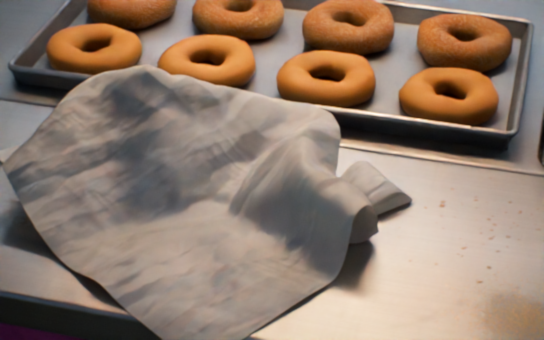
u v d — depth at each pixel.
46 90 1.104
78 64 1.101
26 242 0.907
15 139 1.031
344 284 0.871
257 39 1.185
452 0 1.280
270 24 1.171
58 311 0.851
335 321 0.836
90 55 1.107
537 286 0.870
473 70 1.127
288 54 1.160
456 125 1.018
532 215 0.946
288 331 0.826
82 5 1.240
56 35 1.139
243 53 1.110
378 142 1.035
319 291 0.864
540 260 0.897
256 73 1.127
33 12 1.243
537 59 1.170
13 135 1.037
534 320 0.836
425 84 1.068
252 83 1.110
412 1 1.276
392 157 1.015
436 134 1.032
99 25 1.154
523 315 0.840
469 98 1.049
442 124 1.019
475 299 0.855
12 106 1.079
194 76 1.075
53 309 0.851
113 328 0.846
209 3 1.184
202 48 1.126
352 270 0.885
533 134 1.050
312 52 1.114
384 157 1.015
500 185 0.981
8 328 1.258
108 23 1.191
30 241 0.909
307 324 0.833
